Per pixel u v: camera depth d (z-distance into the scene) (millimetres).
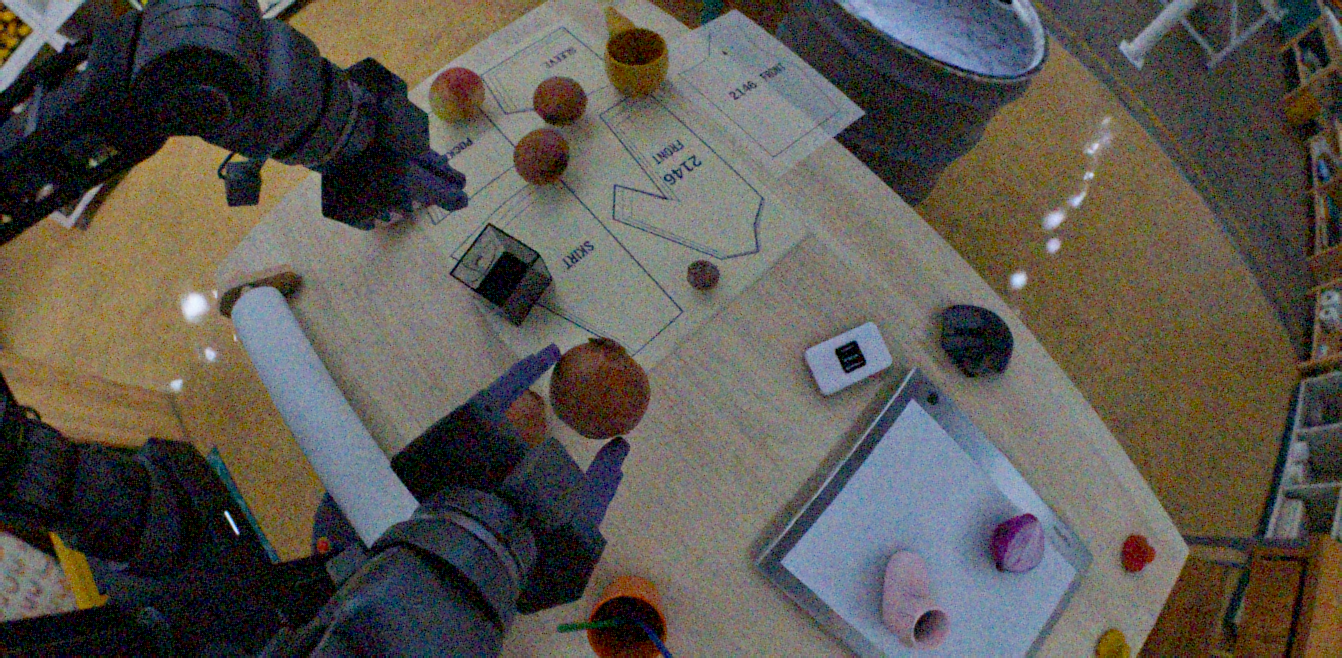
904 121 989
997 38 875
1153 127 2015
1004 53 864
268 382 466
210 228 1533
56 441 291
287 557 1280
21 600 552
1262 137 2243
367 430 551
